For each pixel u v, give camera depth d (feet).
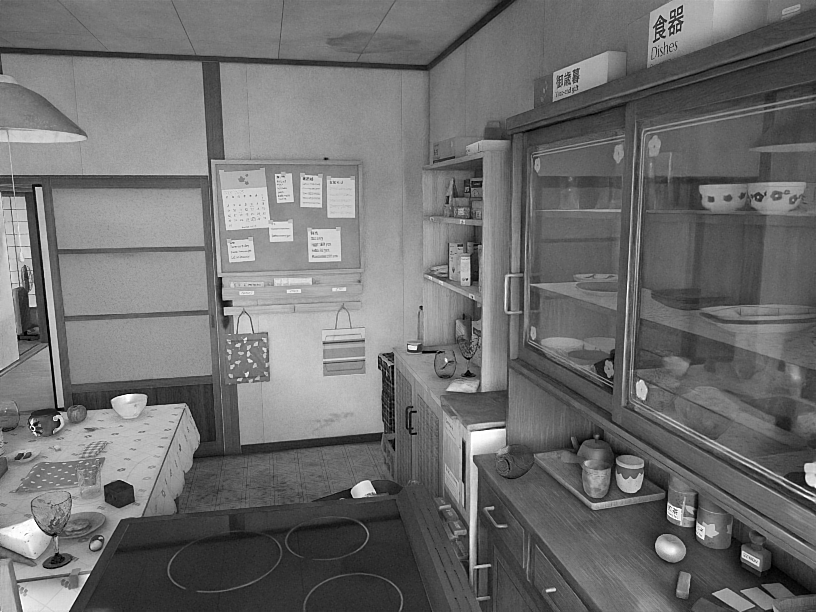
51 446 7.457
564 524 4.911
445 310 10.364
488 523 6.021
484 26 9.470
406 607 3.323
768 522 2.985
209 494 11.213
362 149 12.615
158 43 10.738
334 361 12.993
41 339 23.700
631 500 5.205
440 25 9.788
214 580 3.575
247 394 12.858
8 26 9.655
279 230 12.445
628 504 5.208
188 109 11.771
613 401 4.318
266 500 10.969
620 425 4.289
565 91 5.077
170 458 7.345
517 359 6.105
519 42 8.234
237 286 12.414
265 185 12.256
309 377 13.097
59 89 11.238
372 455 12.894
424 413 8.393
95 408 12.314
